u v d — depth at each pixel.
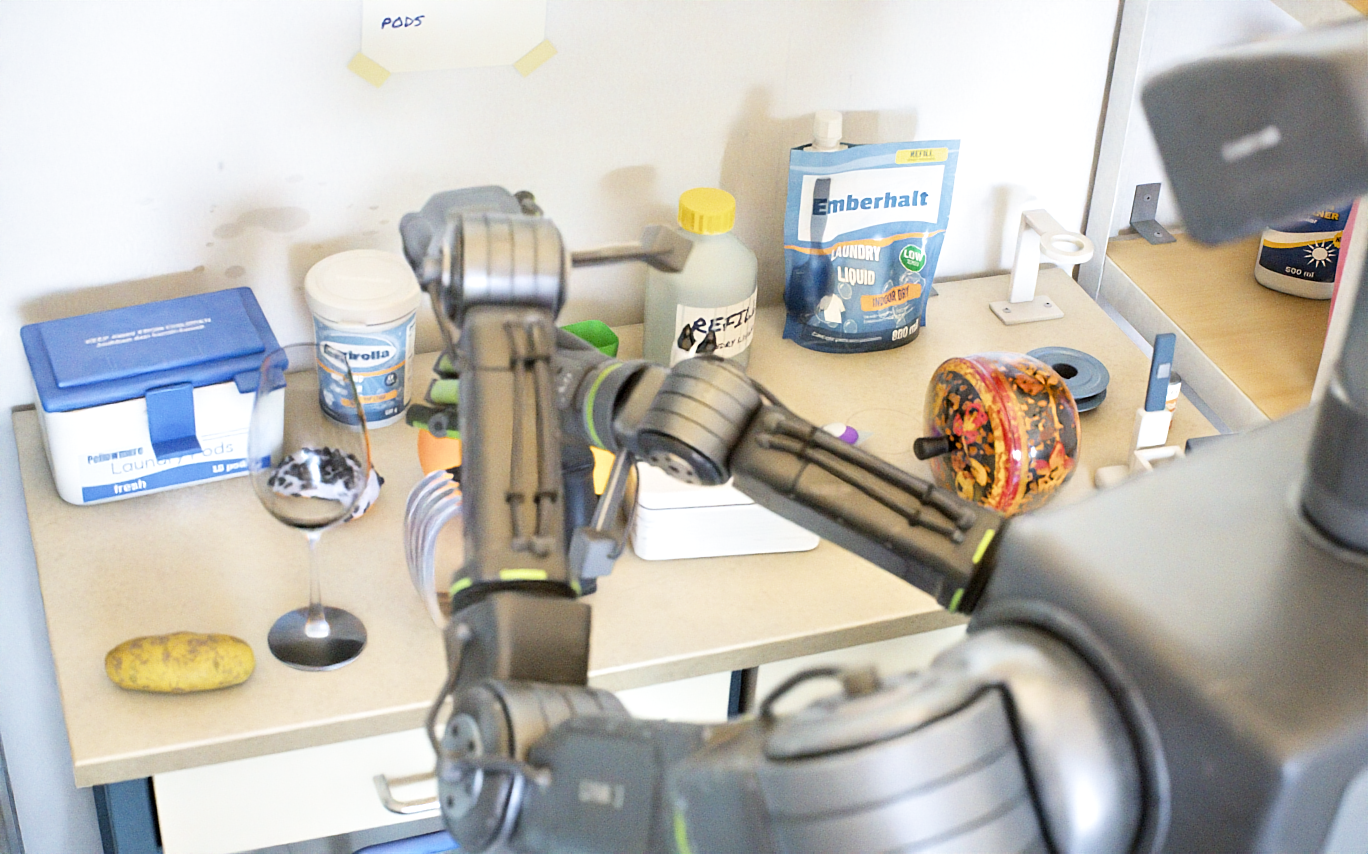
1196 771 0.760
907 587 1.557
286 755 1.421
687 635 1.497
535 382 1.142
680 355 1.671
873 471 1.280
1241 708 0.740
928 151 1.764
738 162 1.803
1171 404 1.734
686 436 1.285
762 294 1.890
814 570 1.568
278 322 1.735
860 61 1.788
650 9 1.692
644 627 1.502
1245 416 1.754
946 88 1.833
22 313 1.646
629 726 0.930
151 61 1.567
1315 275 1.875
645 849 0.897
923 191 1.786
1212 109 0.737
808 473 1.280
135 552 1.535
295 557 1.543
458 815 1.038
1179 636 0.771
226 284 1.698
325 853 1.770
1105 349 1.854
